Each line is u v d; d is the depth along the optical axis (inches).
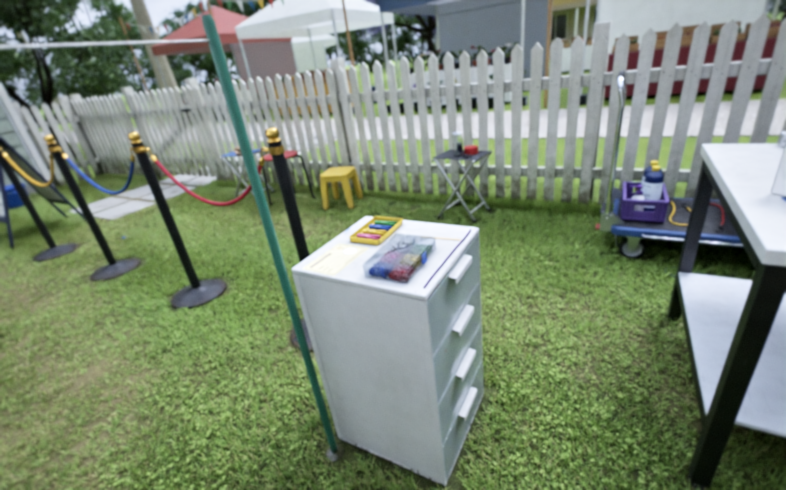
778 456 41.26
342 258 38.59
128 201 168.12
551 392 52.07
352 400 43.34
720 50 77.68
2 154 105.48
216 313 78.59
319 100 129.38
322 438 49.51
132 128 189.39
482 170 112.92
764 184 37.26
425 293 31.28
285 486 44.55
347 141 134.08
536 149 103.09
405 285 32.72
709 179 47.05
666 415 47.04
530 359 57.89
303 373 60.75
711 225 73.25
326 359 42.14
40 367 69.38
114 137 201.75
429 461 41.37
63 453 52.28
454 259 35.97
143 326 78.05
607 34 86.91
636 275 74.26
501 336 63.17
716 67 79.08
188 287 88.41
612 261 79.68
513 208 108.31
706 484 38.44
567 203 106.92
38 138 194.89
